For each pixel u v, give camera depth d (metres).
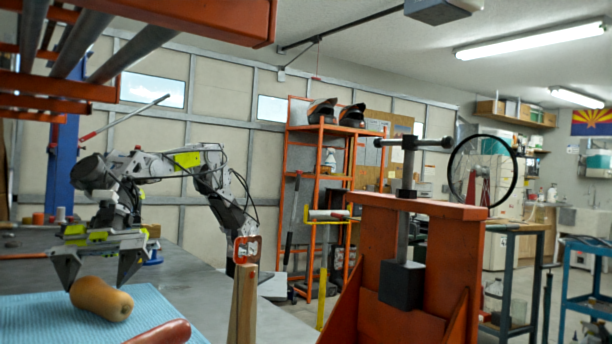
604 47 3.673
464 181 5.868
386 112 4.886
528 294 4.592
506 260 2.823
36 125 3.119
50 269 1.006
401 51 4.224
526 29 3.372
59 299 0.804
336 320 0.612
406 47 4.082
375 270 0.614
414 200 0.523
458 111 5.791
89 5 0.265
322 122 3.709
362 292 0.612
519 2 2.880
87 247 0.790
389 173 4.960
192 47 3.702
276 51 4.220
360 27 3.611
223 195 1.139
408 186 0.549
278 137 4.266
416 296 0.539
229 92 3.949
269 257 4.276
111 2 0.257
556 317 3.871
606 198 6.204
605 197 6.215
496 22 3.264
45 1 0.359
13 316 0.708
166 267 1.098
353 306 0.629
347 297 0.622
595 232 5.778
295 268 4.433
